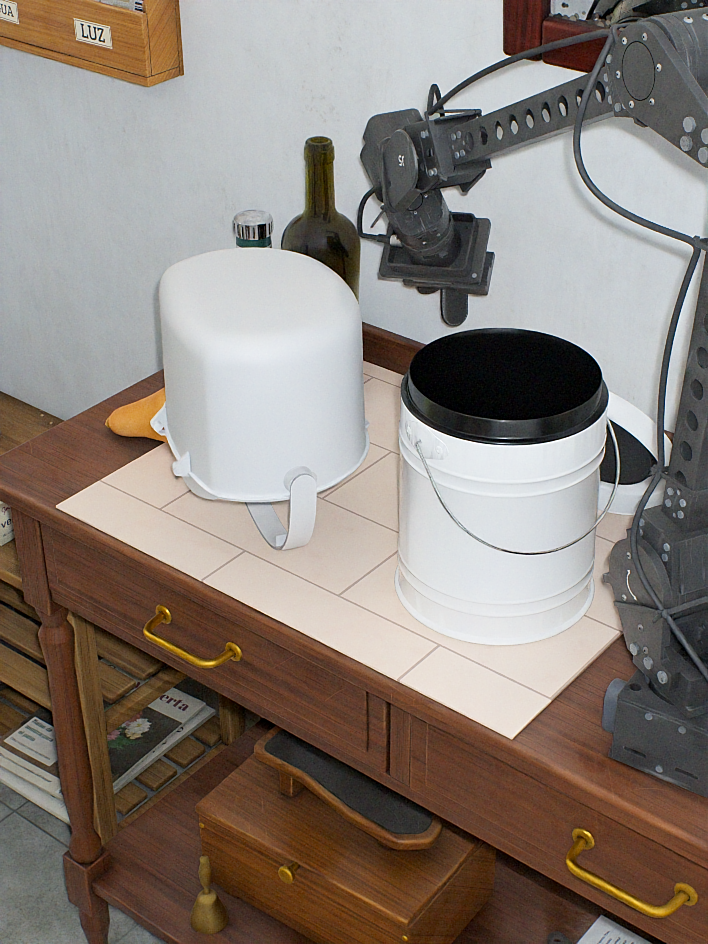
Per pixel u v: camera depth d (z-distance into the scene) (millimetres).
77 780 1861
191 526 1539
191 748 2327
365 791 1813
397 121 1490
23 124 2093
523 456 1273
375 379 1790
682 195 1495
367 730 1431
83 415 1731
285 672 1471
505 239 1654
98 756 2091
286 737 1877
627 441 1462
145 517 1553
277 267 1446
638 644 1225
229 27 1778
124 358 2175
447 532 1332
